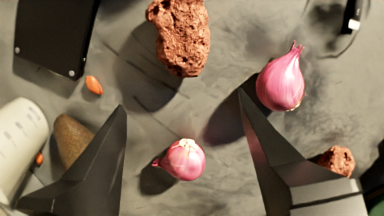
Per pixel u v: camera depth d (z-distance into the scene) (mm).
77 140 244
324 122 236
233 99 237
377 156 249
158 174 303
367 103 217
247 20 197
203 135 264
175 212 340
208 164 284
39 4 191
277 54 208
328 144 249
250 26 199
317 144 251
